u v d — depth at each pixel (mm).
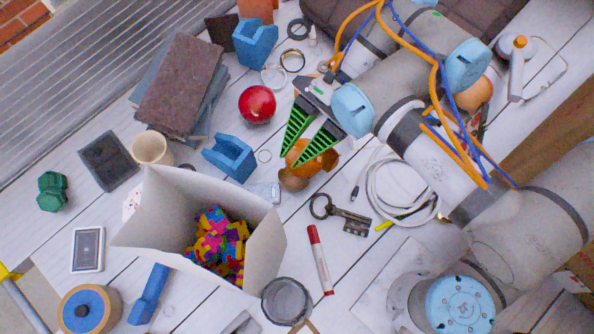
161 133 818
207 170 840
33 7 1783
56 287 776
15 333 1583
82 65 766
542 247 349
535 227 354
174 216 611
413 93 447
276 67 908
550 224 354
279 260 759
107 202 824
